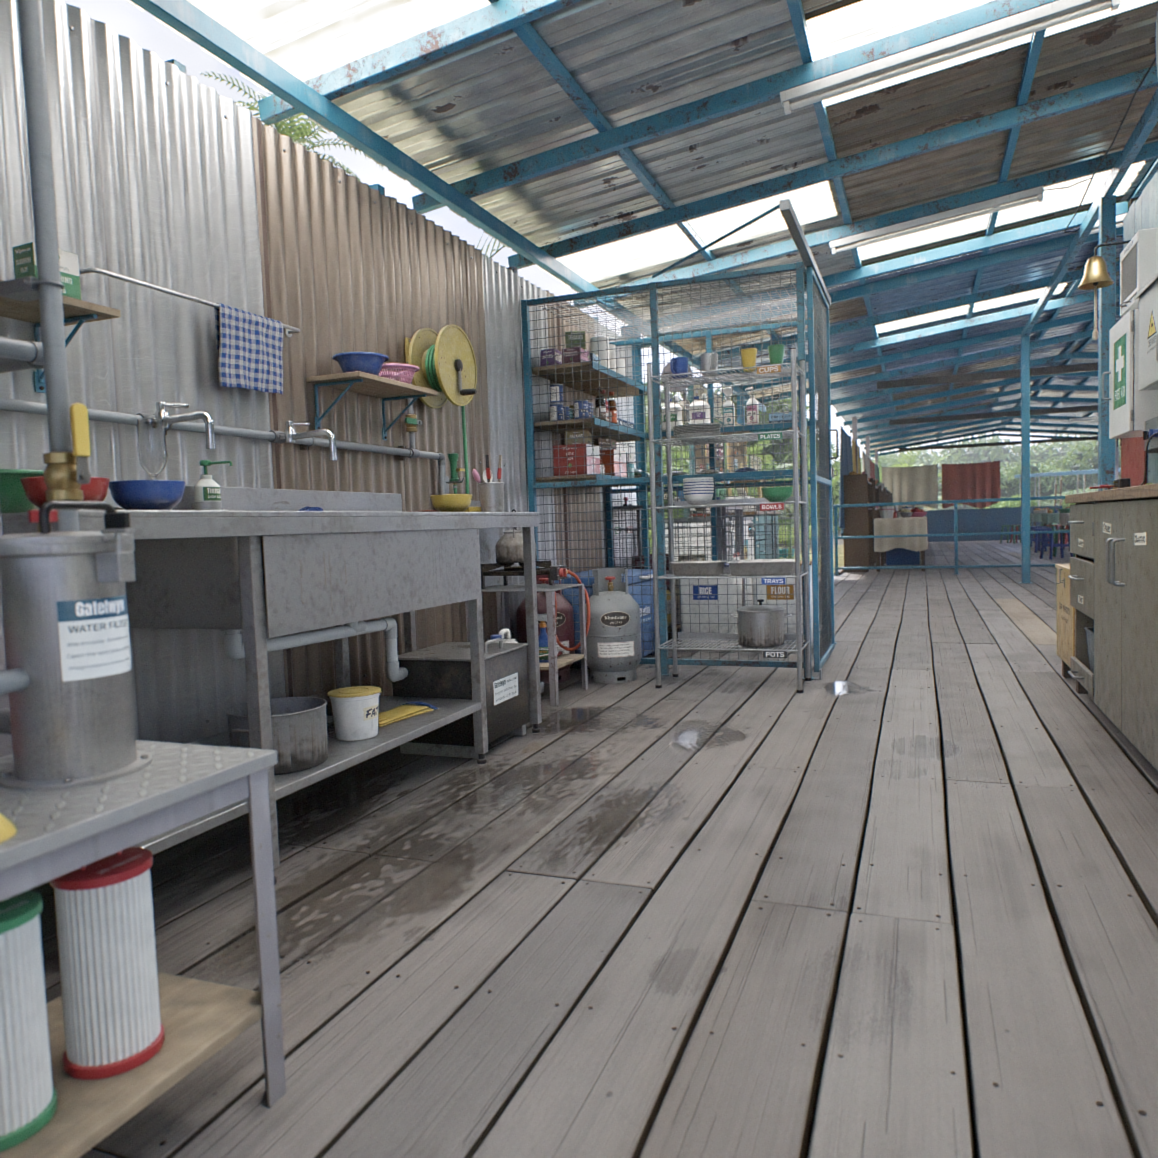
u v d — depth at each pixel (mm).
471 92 3530
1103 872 1922
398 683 3126
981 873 1940
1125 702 2712
